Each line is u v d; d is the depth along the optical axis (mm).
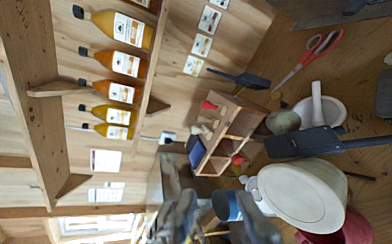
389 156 230
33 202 1011
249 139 412
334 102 279
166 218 520
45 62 419
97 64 499
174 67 553
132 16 441
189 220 92
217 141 391
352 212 242
